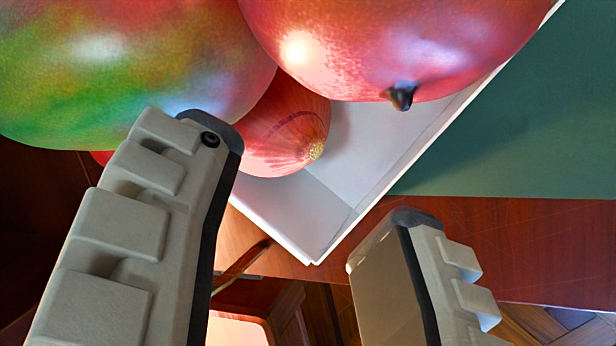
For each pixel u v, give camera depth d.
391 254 0.106
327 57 0.144
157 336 0.061
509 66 0.266
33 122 0.181
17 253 0.503
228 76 0.181
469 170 0.301
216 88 0.181
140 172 0.077
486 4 0.131
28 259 0.486
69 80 0.172
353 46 0.137
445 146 0.300
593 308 0.308
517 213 0.301
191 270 0.071
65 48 0.169
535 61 0.260
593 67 0.250
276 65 0.205
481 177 0.300
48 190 0.488
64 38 0.168
